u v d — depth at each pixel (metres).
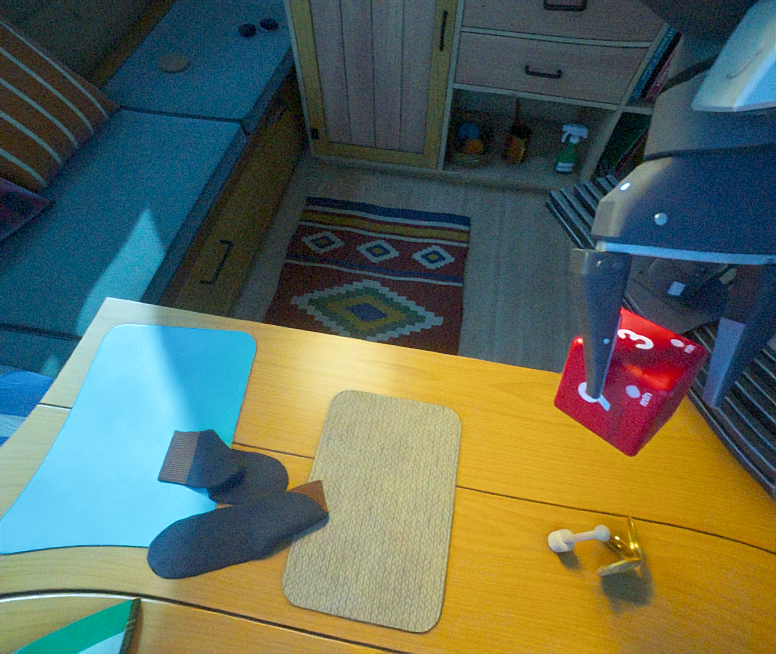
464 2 1.199
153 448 0.476
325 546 0.430
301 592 0.409
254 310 1.454
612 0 1.130
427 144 1.598
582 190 0.652
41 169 1.053
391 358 0.539
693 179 0.203
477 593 0.413
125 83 1.311
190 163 1.134
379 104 1.501
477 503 0.455
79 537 0.431
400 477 0.464
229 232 1.293
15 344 0.859
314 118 1.587
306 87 1.484
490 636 0.395
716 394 0.244
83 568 0.419
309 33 1.321
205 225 1.121
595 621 0.403
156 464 0.468
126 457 0.470
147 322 0.560
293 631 0.395
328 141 1.673
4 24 1.087
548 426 0.499
